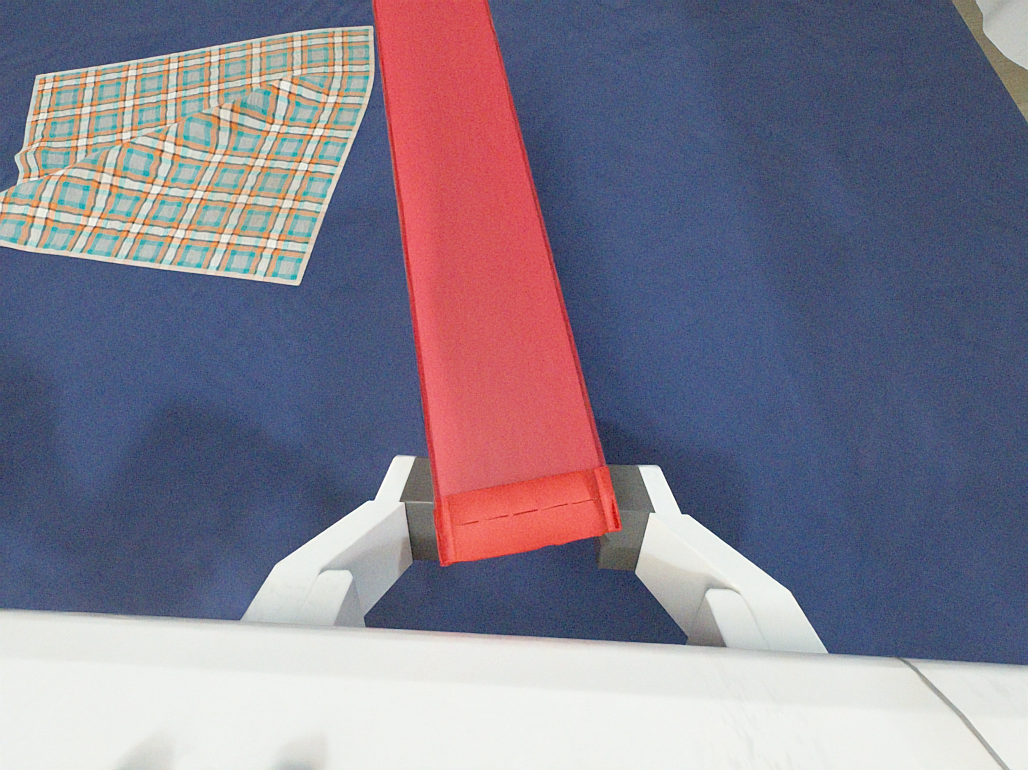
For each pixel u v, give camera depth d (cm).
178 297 36.1
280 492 30.8
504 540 6.5
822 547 28.6
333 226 37.9
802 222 36.6
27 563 29.8
